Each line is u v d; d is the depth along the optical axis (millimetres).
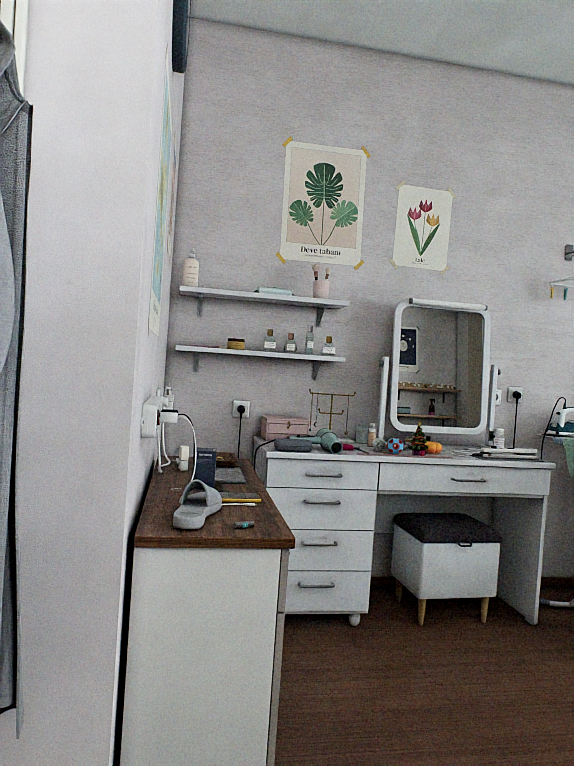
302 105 2787
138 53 1077
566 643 2447
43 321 1062
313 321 2831
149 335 1456
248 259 2763
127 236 1084
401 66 2872
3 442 886
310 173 2804
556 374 3083
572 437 2882
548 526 3103
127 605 1318
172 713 1218
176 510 1293
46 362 1065
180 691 1219
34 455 1066
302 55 2780
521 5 2429
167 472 1854
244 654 1242
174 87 1867
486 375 2842
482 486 2508
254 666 1247
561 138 3045
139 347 1177
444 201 2935
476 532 2544
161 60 1255
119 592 1102
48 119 1052
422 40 2734
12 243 886
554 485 3102
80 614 1090
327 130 2814
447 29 2634
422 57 2880
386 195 2879
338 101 2819
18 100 882
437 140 2919
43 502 1072
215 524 1305
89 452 1084
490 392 2860
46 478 1071
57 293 1064
